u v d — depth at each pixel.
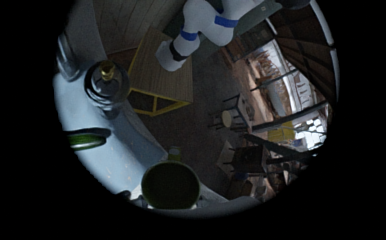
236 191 1.034
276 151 1.288
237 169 1.266
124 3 0.562
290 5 0.171
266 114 4.994
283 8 1.581
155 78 0.494
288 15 1.681
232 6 0.286
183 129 1.255
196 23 0.366
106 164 0.134
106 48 0.836
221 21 0.343
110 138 0.175
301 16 1.165
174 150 0.142
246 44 4.885
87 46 0.206
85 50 0.199
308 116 7.838
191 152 1.158
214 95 2.078
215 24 0.362
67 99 0.127
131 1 0.591
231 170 1.402
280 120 1.744
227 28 0.360
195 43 0.450
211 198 0.242
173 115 1.254
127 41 1.010
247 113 1.784
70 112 0.124
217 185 1.094
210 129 1.583
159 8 0.874
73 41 0.170
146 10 0.790
